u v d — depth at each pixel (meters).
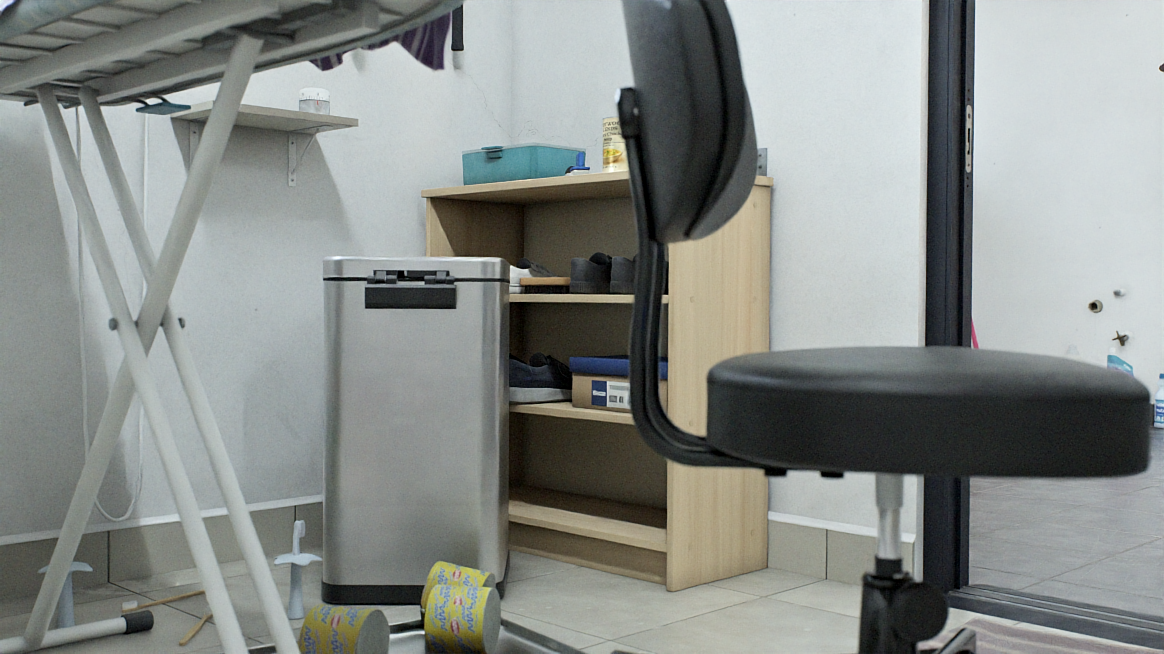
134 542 2.309
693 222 1.187
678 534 2.227
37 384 2.186
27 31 1.422
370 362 2.106
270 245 2.514
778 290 2.415
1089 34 5.390
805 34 2.365
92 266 2.253
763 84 2.437
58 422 2.213
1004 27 5.669
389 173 2.723
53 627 1.965
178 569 2.373
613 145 2.335
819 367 1.080
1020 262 5.623
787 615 2.062
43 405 2.194
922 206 2.201
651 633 1.947
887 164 2.239
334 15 1.289
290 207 2.546
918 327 2.199
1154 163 5.198
